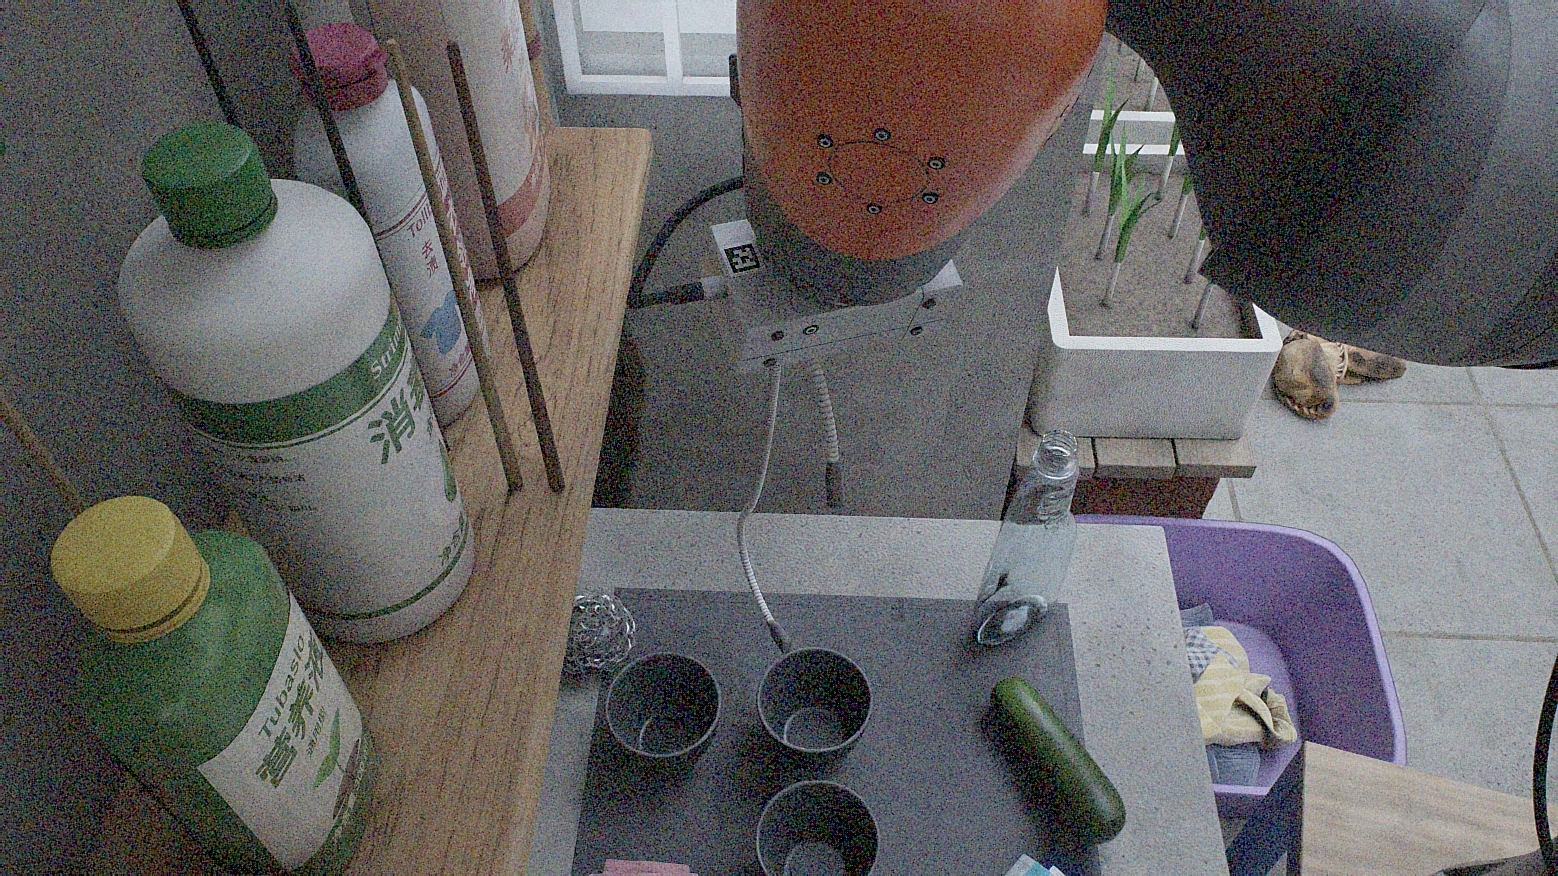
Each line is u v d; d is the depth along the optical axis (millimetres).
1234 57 438
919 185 423
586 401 621
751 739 998
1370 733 1691
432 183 444
